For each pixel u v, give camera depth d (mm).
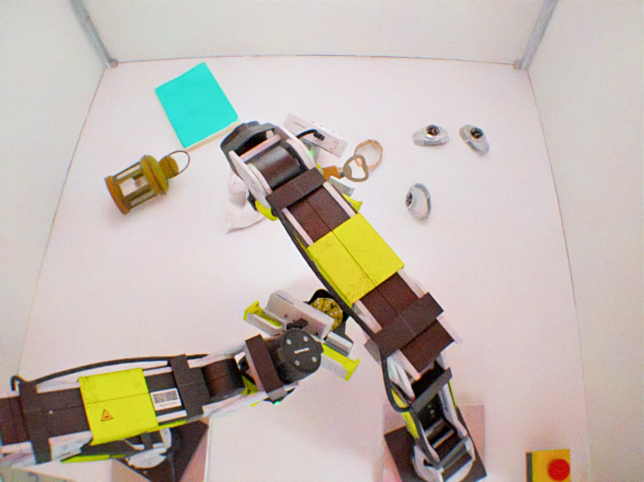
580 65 880
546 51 1049
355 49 1189
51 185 1019
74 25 1045
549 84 1045
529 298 925
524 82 1164
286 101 1150
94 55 1166
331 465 807
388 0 1039
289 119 652
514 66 1176
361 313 473
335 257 489
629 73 699
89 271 977
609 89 772
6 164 846
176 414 508
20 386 416
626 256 728
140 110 1158
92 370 887
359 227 503
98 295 953
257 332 915
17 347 888
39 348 906
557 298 922
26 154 913
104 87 1201
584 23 844
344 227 503
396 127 1108
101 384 476
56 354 900
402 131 1103
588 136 865
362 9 1069
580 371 857
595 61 815
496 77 1171
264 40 1171
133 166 999
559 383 850
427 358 447
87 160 1100
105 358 897
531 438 810
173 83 1169
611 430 723
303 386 869
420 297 471
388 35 1139
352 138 1098
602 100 801
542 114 1097
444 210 1013
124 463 782
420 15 1073
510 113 1121
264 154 547
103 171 1084
